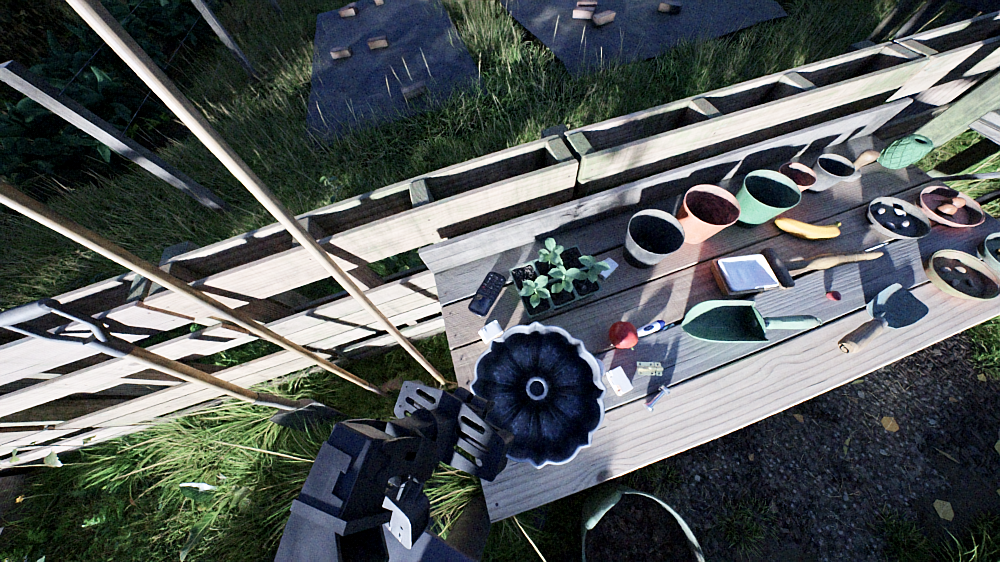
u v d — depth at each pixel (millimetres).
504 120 2241
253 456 1165
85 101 2081
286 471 1251
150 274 521
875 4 2491
